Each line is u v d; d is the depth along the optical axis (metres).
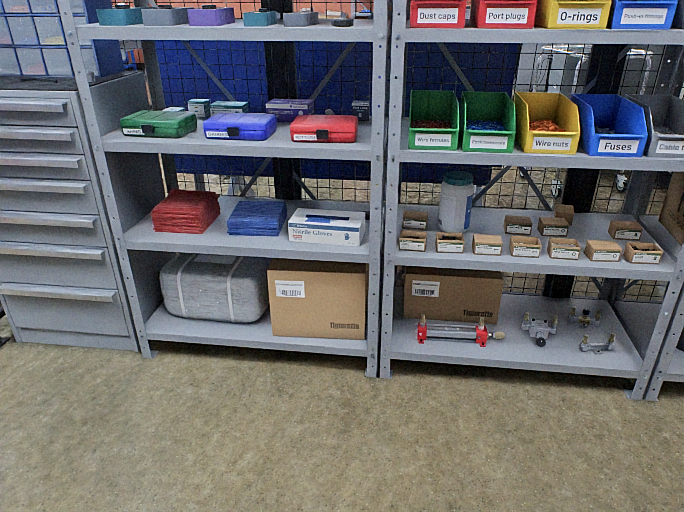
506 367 1.758
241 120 1.557
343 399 1.750
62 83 1.635
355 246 1.674
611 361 1.740
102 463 1.517
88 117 1.525
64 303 1.910
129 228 1.862
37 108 1.532
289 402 1.738
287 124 1.743
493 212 1.925
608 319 1.960
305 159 2.368
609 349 1.778
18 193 1.712
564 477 1.469
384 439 1.594
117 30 1.400
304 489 1.436
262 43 2.171
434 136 1.442
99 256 1.755
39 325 1.979
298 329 1.846
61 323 1.959
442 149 1.458
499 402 1.736
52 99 1.542
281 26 1.395
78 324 1.950
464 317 1.936
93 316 1.922
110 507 1.388
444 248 1.623
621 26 1.260
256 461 1.521
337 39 1.339
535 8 1.265
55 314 1.942
